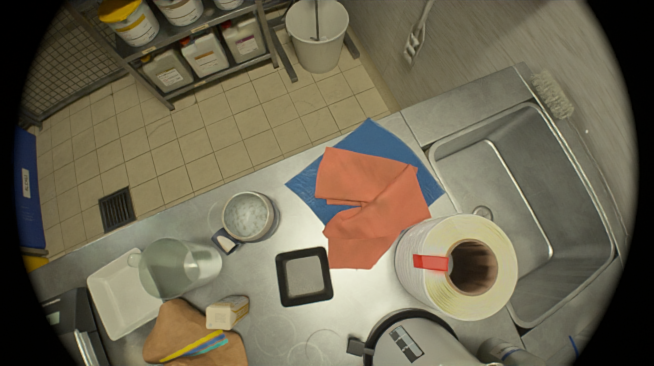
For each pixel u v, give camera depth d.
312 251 0.523
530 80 0.620
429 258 0.385
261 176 0.574
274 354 0.481
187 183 1.502
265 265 0.526
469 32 0.844
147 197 1.483
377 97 1.631
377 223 0.514
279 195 0.563
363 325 0.494
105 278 0.512
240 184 0.570
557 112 0.586
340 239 0.534
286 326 0.495
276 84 1.664
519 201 0.771
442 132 0.596
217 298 0.509
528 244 0.736
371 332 0.479
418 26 1.015
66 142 1.588
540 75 0.600
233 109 1.622
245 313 0.470
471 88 0.626
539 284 0.620
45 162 1.554
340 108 1.614
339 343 0.486
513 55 0.725
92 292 0.478
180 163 1.535
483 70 0.862
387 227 0.519
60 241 1.415
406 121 0.604
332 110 1.611
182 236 0.542
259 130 1.583
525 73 0.638
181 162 1.536
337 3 1.441
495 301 0.367
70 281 0.515
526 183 0.746
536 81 0.632
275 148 1.551
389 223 0.519
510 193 0.778
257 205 0.548
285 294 0.503
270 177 0.573
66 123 1.627
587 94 0.560
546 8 0.563
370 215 0.511
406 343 0.385
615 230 0.527
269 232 0.487
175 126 1.599
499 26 0.724
